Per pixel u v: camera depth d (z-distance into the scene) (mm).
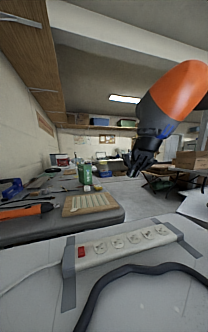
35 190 680
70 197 534
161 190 2050
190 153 1298
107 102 2609
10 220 379
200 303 165
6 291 181
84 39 976
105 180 2909
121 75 1695
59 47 1229
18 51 794
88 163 1686
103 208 425
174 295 175
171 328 142
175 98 220
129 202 1623
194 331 140
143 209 1421
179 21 1001
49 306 165
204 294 176
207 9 919
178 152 1439
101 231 319
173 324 146
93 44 1023
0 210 447
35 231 326
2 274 210
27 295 178
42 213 389
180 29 1067
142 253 248
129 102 2628
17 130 902
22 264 228
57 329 143
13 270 216
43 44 746
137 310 159
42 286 190
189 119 4138
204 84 213
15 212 358
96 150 3727
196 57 1289
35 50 789
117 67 1534
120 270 203
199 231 313
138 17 966
